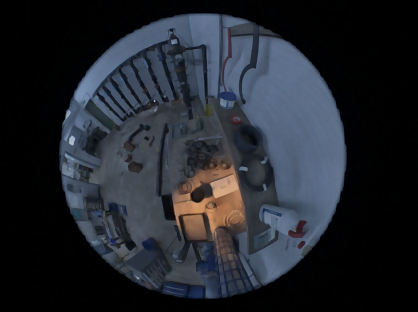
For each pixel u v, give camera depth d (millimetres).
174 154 743
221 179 636
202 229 497
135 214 1193
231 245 263
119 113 1867
